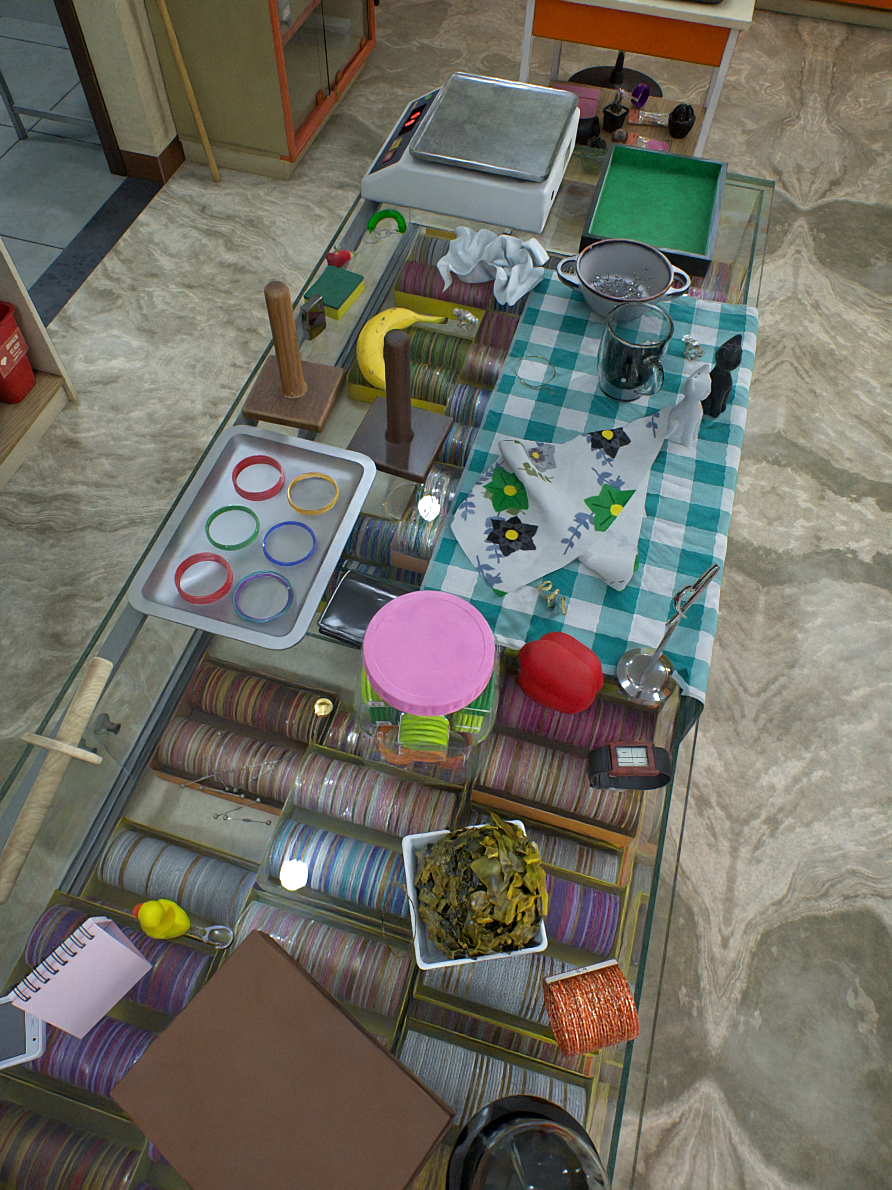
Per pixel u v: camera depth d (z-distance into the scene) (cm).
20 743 183.0
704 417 108.7
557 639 83.1
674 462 104.4
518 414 108.2
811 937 165.2
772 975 161.3
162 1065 64.4
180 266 271.1
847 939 165.1
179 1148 61.6
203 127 280.6
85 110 319.3
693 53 221.2
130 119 277.3
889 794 181.2
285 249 277.0
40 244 275.5
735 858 173.1
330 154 307.2
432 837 74.9
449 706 67.3
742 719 189.9
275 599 92.3
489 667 68.7
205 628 87.8
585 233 124.0
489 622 91.4
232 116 281.7
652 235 128.3
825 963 162.7
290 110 276.6
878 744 187.4
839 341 258.9
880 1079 152.3
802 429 238.6
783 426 239.1
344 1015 66.6
